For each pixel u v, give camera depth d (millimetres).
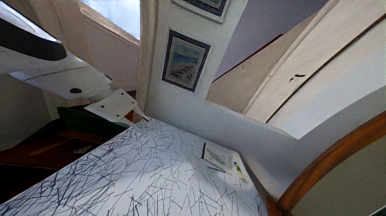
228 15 544
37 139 878
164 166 458
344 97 645
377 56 644
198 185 439
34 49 147
